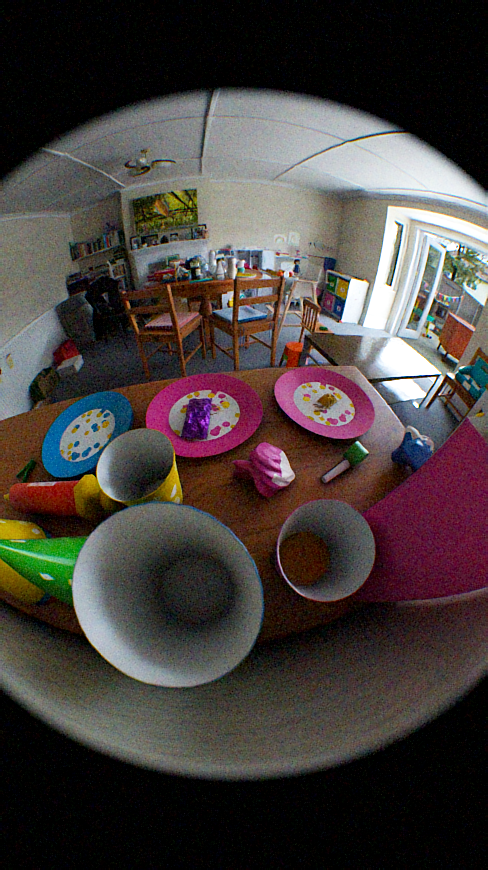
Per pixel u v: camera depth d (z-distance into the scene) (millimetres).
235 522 217
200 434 288
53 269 1603
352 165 619
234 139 505
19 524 139
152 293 1144
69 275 2029
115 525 76
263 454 222
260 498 235
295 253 2799
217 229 2354
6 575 86
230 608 100
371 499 226
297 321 2726
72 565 96
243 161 998
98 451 265
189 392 354
